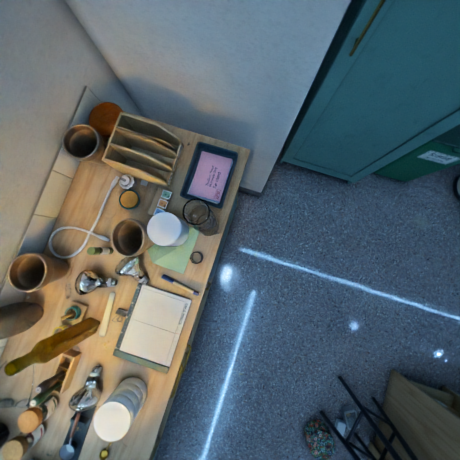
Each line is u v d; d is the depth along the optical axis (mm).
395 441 1280
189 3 415
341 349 1471
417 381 1451
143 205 655
